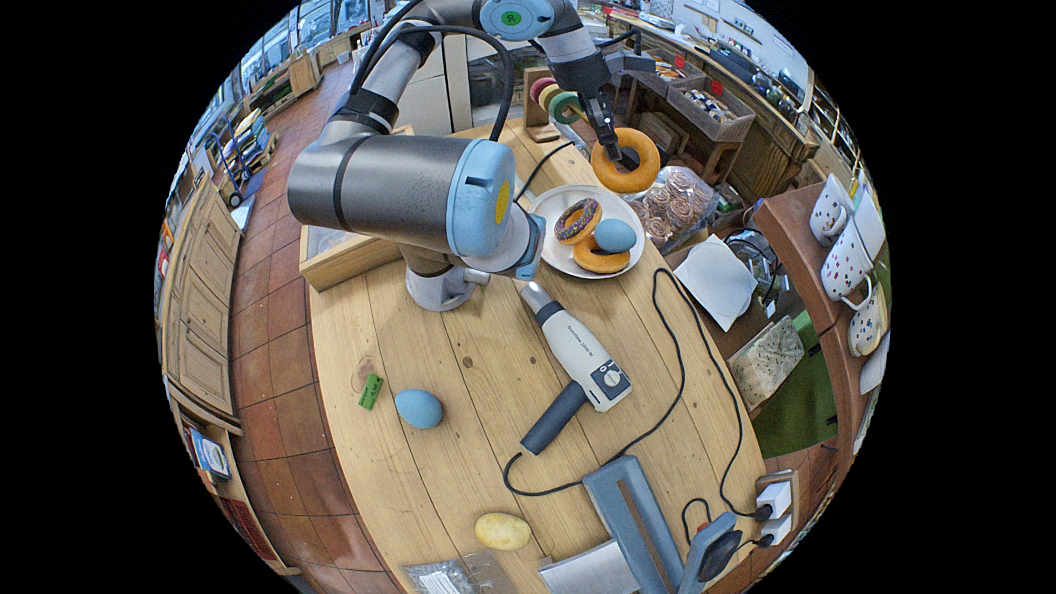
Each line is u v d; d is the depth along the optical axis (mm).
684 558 336
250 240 1711
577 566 319
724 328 557
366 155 170
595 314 563
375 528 373
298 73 2598
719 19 1726
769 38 1121
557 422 444
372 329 543
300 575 616
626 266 554
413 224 177
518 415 482
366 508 390
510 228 323
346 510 995
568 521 399
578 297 578
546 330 505
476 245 181
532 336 543
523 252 375
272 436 1107
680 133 1940
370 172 168
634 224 615
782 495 272
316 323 544
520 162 747
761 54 1583
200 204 947
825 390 416
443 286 521
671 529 376
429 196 165
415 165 165
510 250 360
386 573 845
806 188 382
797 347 478
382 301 570
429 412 430
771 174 1505
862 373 194
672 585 268
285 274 1560
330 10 2641
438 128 838
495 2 170
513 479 434
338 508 992
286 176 2039
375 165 168
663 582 274
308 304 1470
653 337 543
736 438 445
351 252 533
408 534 376
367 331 541
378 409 477
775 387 441
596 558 325
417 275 502
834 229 241
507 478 435
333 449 1134
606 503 365
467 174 161
